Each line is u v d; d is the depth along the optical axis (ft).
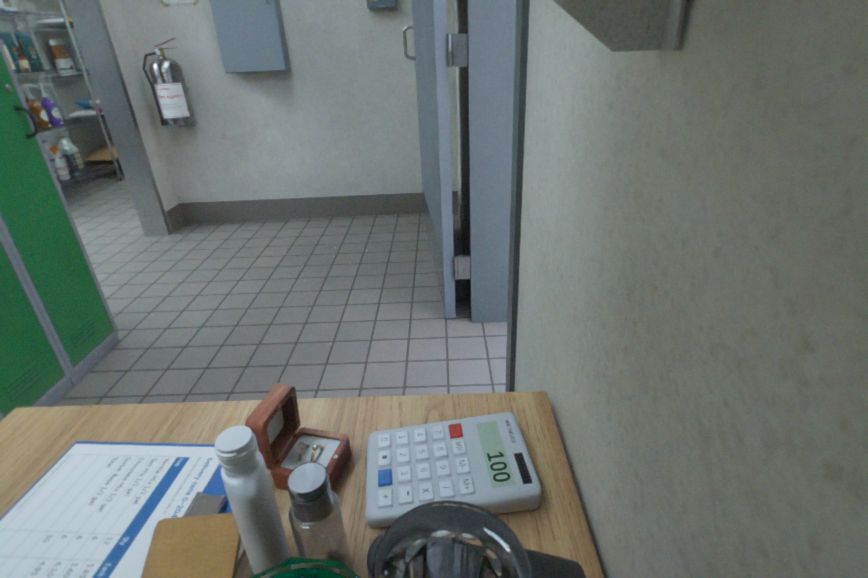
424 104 7.311
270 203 11.102
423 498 1.297
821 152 0.475
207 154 10.630
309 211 11.183
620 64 0.988
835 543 0.476
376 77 9.895
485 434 1.488
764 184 0.561
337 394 5.556
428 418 1.649
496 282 6.506
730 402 0.645
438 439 1.486
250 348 6.490
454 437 1.488
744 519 0.624
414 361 6.064
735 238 0.620
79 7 8.639
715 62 0.650
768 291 0.561
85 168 14.871
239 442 0.977
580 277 1.339
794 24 0.504
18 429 1.696
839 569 0.472
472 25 5.119
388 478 1.367
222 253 9.555
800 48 0.497
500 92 5.419
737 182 0.612
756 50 0.566
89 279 6.190
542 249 1.843
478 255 6.327
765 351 0.570
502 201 5.993
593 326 1.237
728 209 0.633
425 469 1.382
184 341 6.723
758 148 0.569
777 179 0.539
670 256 0.801
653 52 0.835
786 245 0.529
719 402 0.672
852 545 0.456
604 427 1.179
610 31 0.761
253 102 10.131
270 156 10.640
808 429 0.506
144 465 1.501
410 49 9.656
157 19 9.446
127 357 6.434
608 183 1.086
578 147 1.311
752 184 0.582
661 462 0.865
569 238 1.441
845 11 0.441
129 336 6.910
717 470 0.683
